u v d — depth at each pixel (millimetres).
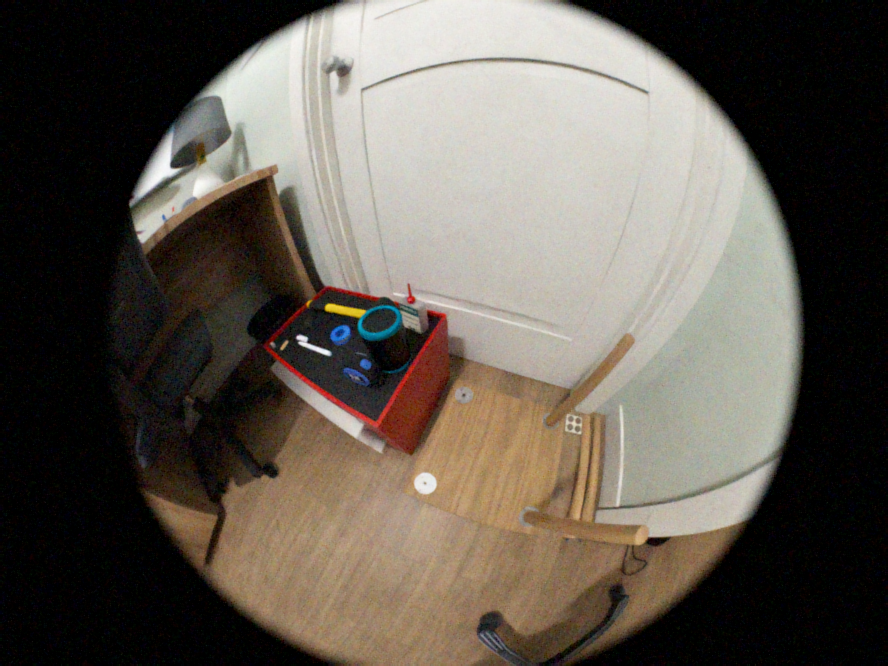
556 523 229
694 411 197
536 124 203
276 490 368
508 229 373
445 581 258
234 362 681
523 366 652
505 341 604
